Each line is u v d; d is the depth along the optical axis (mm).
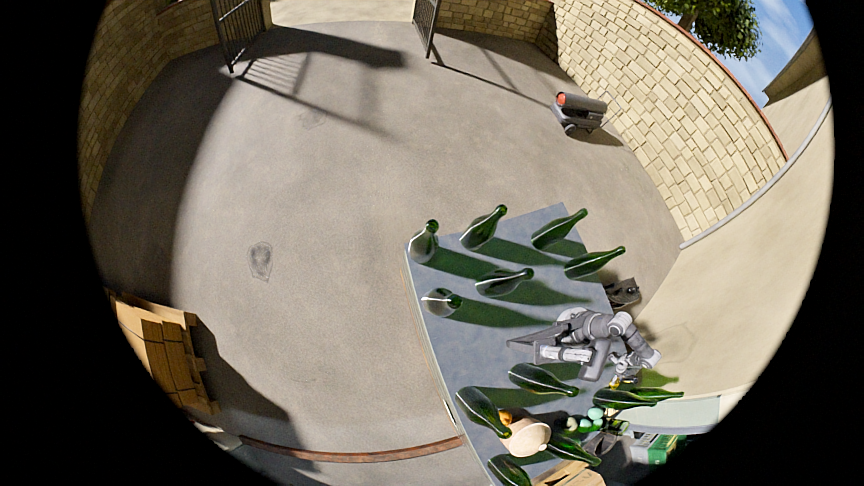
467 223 1625
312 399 536
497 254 771
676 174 2230
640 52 2581
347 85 2299
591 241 1745
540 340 349
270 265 1010
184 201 905
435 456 421
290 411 398
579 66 3875
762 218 578
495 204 1792
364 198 1543
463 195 1777
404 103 2318
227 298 716
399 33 3486
